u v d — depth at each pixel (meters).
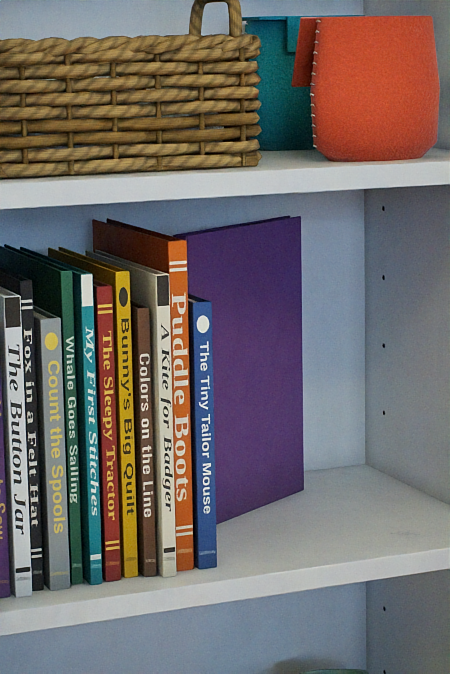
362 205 1.614
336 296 1.619
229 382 1.454
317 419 1.631
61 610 1.263
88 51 1.236
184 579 1.314
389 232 1.572
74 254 1.399
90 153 1.246
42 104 1.233
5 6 1.457
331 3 1.570
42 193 1.209
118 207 1.523
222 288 1.434
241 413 1.473
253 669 1.647
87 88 1.243
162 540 1.313
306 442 1.630
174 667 1.614
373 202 1.597
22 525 1.271
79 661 1.577
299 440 1.550
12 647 1.549
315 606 1.662
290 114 1.469
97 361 1.284
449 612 1.526
